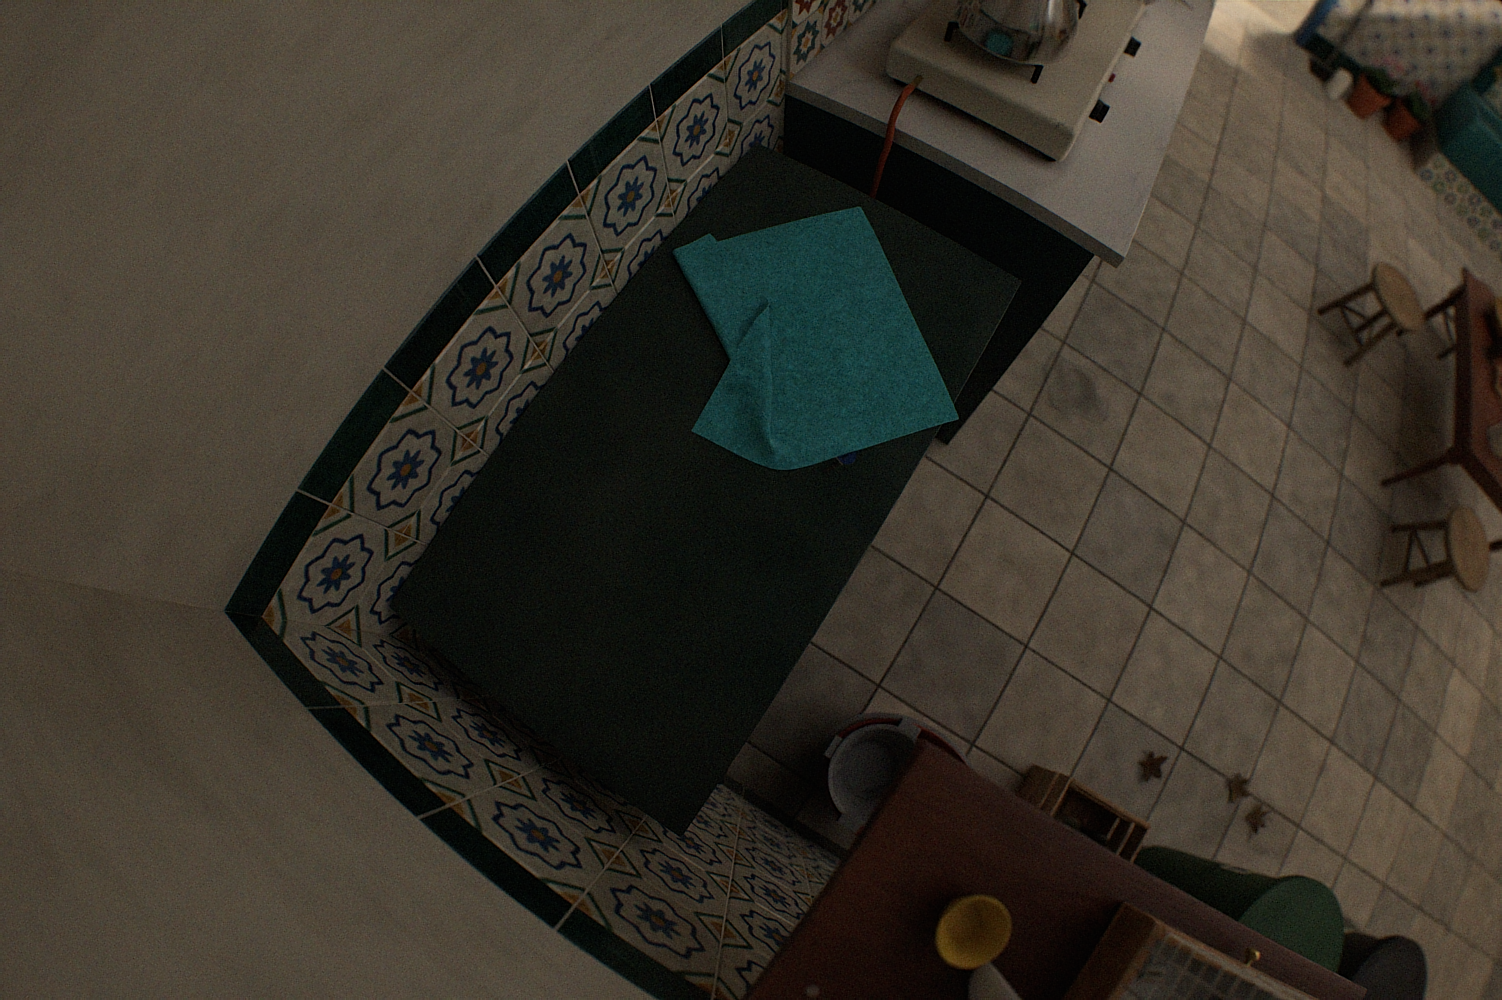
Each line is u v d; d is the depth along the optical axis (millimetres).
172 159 256
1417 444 1716
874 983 381
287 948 229
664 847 757
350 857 339
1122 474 1679
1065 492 1666
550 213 639
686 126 758
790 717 1524
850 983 381
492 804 563
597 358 843
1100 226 826
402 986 265
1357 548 1616
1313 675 1516
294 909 258
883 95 889
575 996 358
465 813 508
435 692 735
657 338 850
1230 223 1941
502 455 809
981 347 847
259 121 297
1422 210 2064
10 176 165
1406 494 1664
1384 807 1388
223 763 317
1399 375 1792
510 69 462
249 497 465
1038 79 800
